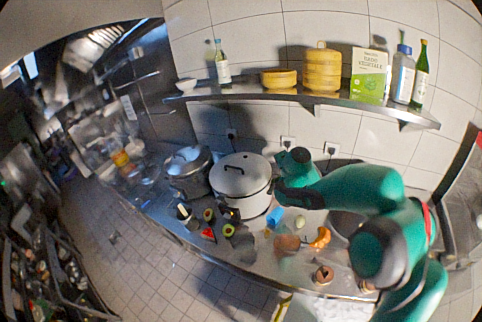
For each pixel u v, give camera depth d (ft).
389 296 0.395
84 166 9.122
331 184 1.061
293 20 1.762
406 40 1.046
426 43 0.680
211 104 2.789
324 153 2.881
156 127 5.065
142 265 4.659
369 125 2.175
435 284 0.191
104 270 4.278
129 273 4.338
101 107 6.640
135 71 3.851
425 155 1.747
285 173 2.029
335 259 1.980
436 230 0.401
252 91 1.966
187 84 2.607
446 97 1.014
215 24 2.261
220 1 1.922
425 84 0.962
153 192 3.892
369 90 1.470
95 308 2.467
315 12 1.536
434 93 1.160
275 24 1.915
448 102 1.020
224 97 2.124
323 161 3.063
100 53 3.289
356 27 1.393
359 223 1.804
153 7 2.098
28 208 2.724
